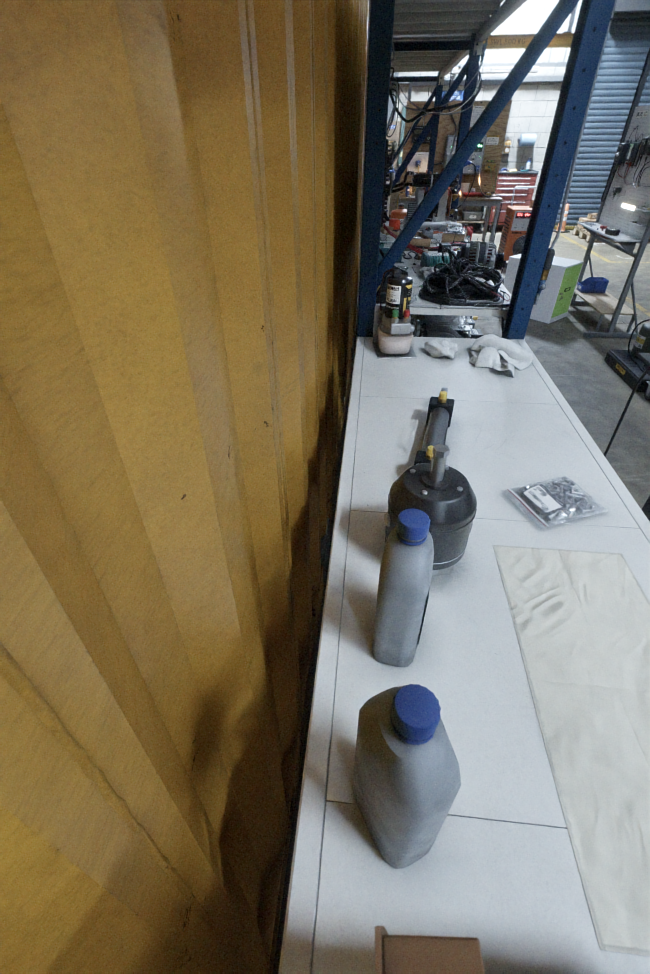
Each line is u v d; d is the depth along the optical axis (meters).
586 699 0.593
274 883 1.063
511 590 0.735
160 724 0.415
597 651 0.648
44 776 0.213
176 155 0.313
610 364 3.726
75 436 0.278
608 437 2.869
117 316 0.293
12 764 0.192
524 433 1.121
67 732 0.226
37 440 0.246
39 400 0.246
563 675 0.620
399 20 2.358
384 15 1.154
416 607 0.546
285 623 0.987
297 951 0.412
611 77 7.650
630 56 7.475
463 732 0.562
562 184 1.348
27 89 0.216
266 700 0.777
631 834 0.479
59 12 0.216
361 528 0.854
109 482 0.319
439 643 0.660
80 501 0.287
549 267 1.501
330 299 1.606
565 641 0.661
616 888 0.445
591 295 4.615
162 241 0.300
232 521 0.504
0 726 0.184
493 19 2.232
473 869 0.458
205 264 0.476
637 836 0.478
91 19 0.227
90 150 0.247
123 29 0.241
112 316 0.290
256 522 0.752
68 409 0.270
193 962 0.458
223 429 0.453
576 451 1.057
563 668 0.628
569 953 0.410
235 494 0.510
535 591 0.734
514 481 0.967
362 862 0.462
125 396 0.318
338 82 1.454
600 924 0.425
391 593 0.539
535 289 1.529
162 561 0.407
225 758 0.662
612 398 3.290
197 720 0.535
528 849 0.470
